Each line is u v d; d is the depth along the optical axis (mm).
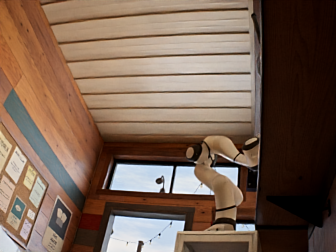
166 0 3257
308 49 858
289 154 1200
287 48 869
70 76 4169
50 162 3736
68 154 4137
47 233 3607
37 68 3476
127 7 3379
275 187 1376
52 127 3785
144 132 4870
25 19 3213
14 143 3089
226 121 4445
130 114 4623
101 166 4889
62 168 3990
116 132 4969
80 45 3841
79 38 3765
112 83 4231
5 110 2977
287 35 839
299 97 990
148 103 4408
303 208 1348
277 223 1622
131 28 3572
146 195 4452
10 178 3015
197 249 1790
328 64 881
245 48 3545
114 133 4994
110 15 3479
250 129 4490
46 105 3661
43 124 3607
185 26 3458
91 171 4753
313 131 1091
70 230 4123
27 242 3211
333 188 1141
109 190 4593
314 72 911
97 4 3393
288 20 805
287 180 1326
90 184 4716
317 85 943
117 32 3634
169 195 4397
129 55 3858
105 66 4034
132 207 4367
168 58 3787
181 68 3891
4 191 2914
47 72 3664
